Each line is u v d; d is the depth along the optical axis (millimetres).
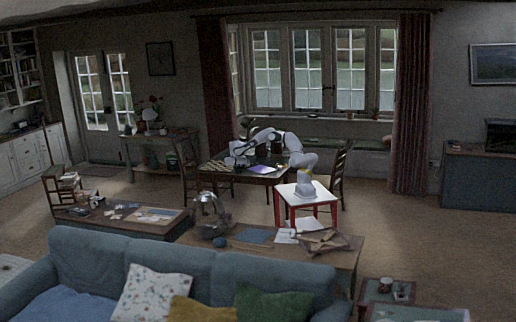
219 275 2387
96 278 2705
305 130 6176
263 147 4483
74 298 2682
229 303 2396
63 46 5916
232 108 5336
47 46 6010
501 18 4032
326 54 5656
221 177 4192
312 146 5729
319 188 3764
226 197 5255
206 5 3572
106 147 6792
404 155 4881
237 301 2307
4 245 4193
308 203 3482
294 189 3768
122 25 5475
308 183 3610
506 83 4267
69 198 5205
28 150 5888
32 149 5959
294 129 6224
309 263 2340
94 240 2707
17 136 5642
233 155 3992
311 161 3558
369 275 3506
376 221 4454
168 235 2838
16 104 5871
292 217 3497
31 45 5907
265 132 3743
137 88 5795
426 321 2139
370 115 5804
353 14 4527
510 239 3887
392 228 4284
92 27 5632
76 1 2069
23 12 2203
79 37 5765
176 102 5688
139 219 2968
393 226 4324
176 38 5311
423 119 4653
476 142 4652
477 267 3485
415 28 4201
